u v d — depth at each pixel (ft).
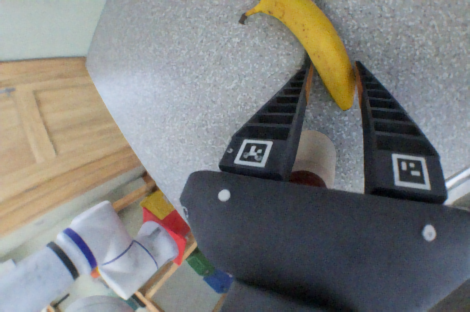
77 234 1.327
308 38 0.451
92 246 1.377
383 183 0.215
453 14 0.266
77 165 3.242
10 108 2.432
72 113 3.654
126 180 5.126
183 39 0.738
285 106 0.406
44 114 3.062
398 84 0.453
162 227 2.198
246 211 0.255
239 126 0.781
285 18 0.463
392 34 0.401
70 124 3.500
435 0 0.279
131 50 0.894
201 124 0.862
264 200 0.255
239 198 0.272
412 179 0.197
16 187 2.070
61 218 3.410
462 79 0.324
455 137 0.394
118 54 0.952
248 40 0.628
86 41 1.035
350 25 0.455
